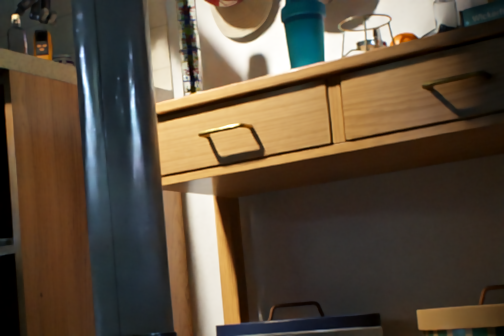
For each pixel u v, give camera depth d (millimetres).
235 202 2277
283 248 2239
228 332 1916
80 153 2119
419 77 1654
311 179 2058
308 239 2201
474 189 1977
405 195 2065
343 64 1724
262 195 2275
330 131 1754
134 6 1494
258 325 1857
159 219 1479
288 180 2046
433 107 1638
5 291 2399
